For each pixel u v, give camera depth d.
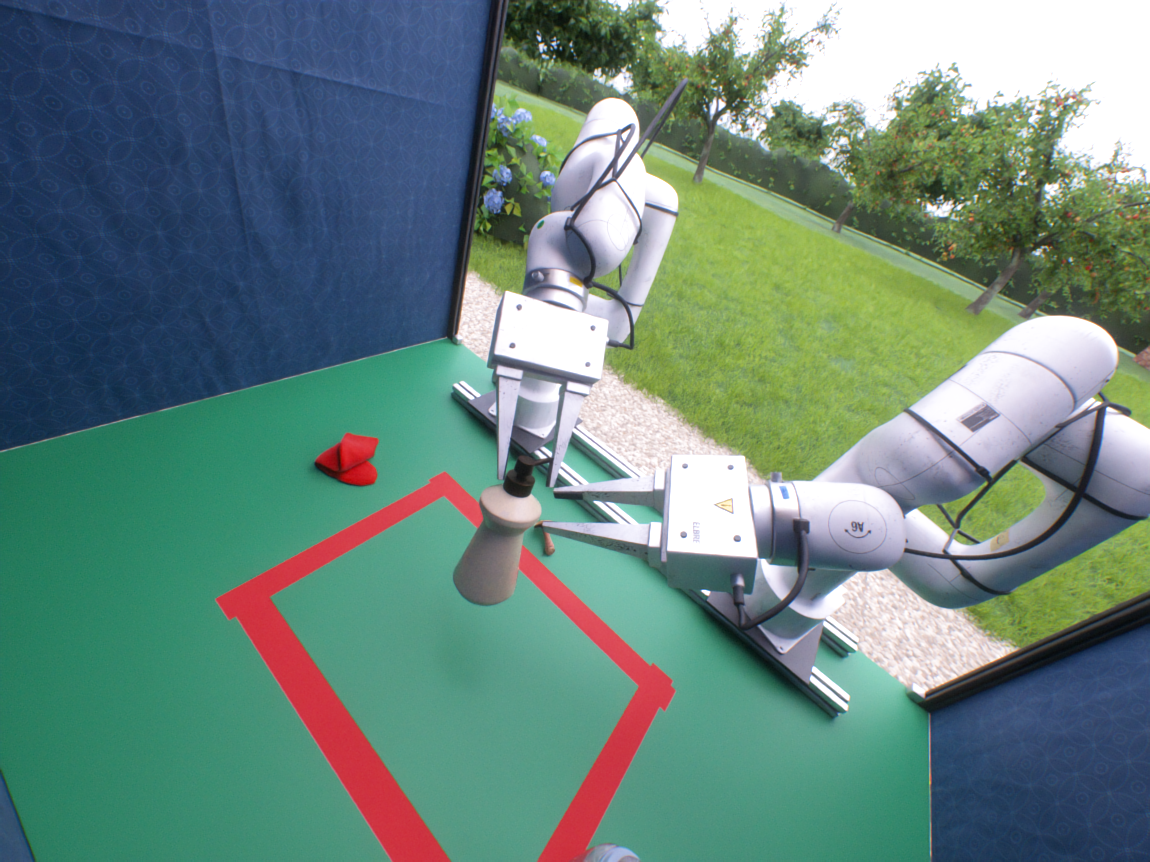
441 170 0.810
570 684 0.565
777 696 0.641
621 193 0.464
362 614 0.551
